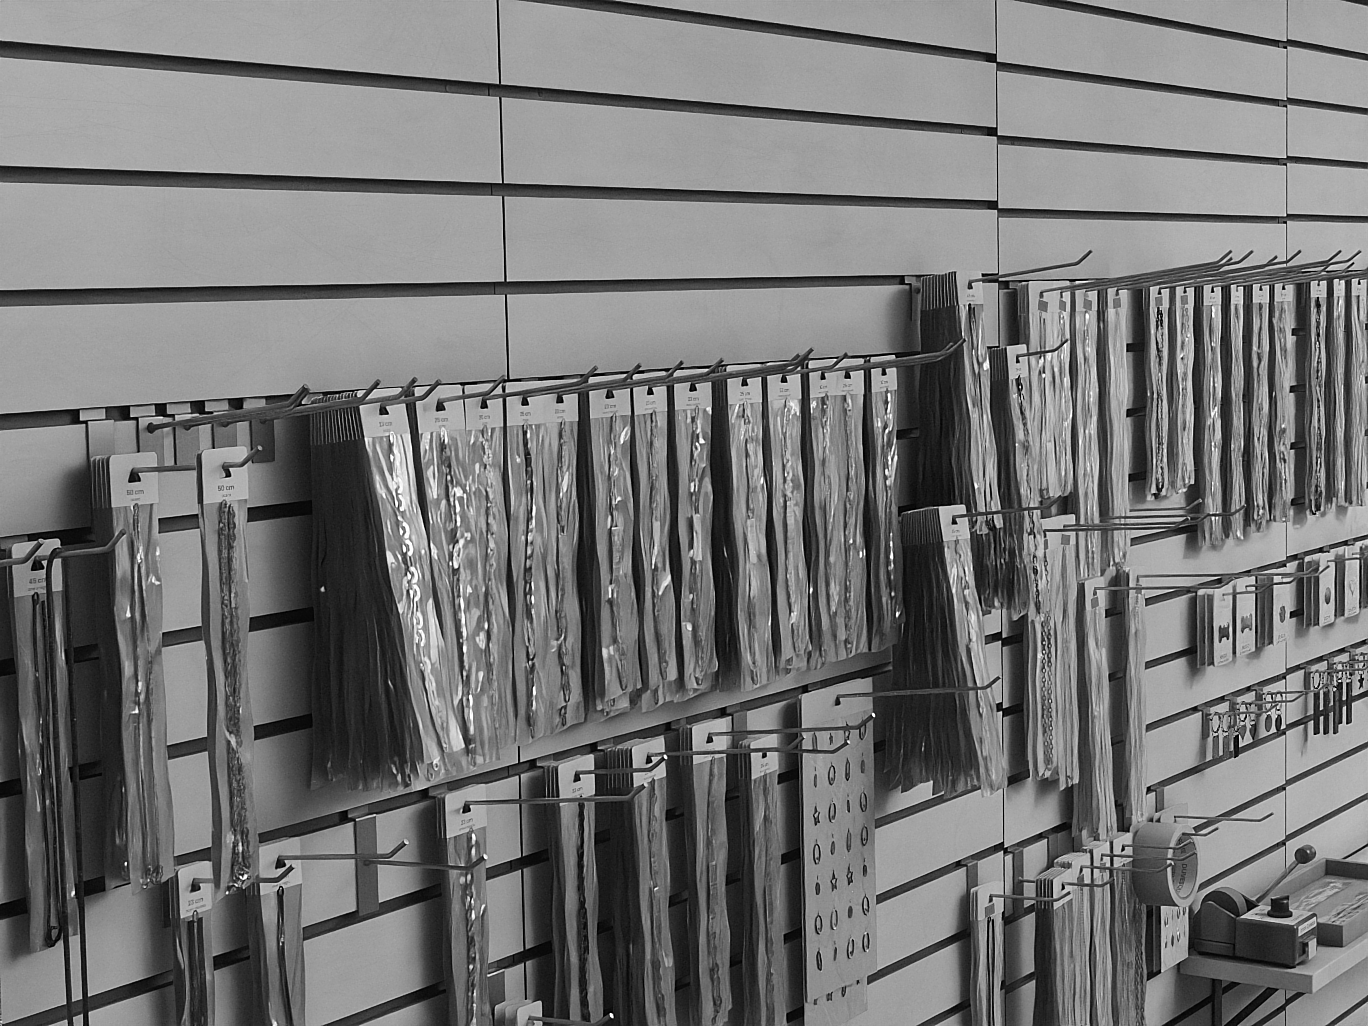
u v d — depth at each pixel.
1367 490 3.612
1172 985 3.091
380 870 1.855
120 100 1.616
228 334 1.704
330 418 1.743
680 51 2.137
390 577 1.726
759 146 2.245
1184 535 3.070
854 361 2.330
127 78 1.620
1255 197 3.220
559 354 2.012
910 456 2.495
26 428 1.562
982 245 2.605
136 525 1.597
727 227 2.207
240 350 1.714
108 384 1.617
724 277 2.206
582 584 2.022
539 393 1.912
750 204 2.237
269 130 1.730
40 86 1.561
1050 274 2.739
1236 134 3.160
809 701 2.316
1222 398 3.184
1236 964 3.054
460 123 1.899
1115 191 2.869
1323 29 3.398
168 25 1.648
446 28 1.882
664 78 2.119
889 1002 2.501
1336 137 3.454
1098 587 2.789
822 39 2.350
